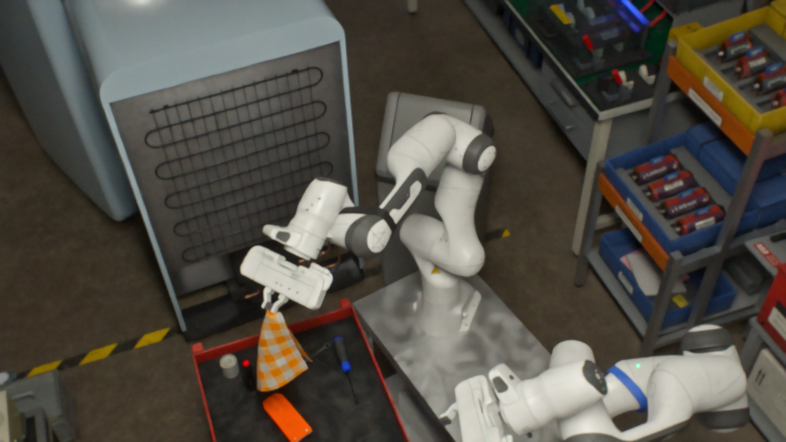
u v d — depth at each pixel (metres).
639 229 2.904
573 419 1.617
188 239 3.030
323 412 2.235
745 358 2.893
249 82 2.691
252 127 2.812
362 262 3.461
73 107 3.327
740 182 2.612
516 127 4.199
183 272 3.346
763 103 2.594
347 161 3.084
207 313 3.450
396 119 3.050
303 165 3.012
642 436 1.635
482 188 3.303
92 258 3.722
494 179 3.964
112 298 3.572
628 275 3.182
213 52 2.543
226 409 2.252
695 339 1.857
